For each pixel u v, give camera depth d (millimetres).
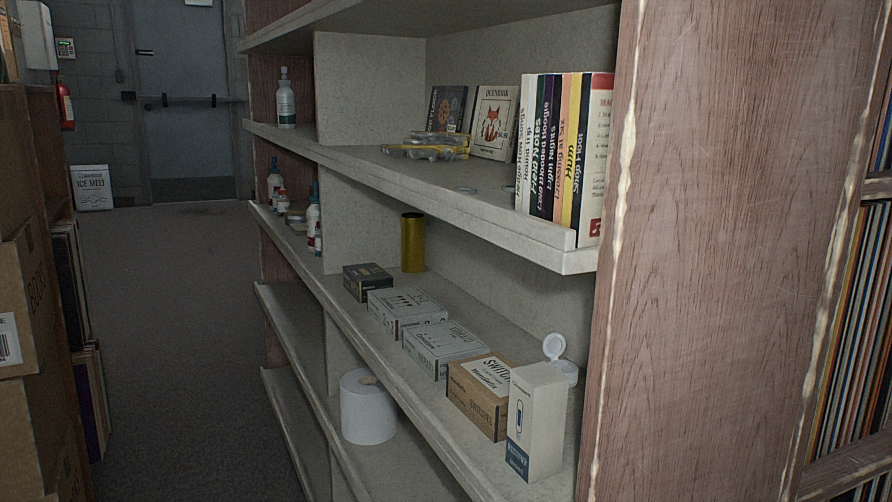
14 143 1236
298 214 1690
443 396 761
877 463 688
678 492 511
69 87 5147
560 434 596
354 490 1037
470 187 659
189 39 5493
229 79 5697
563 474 609
